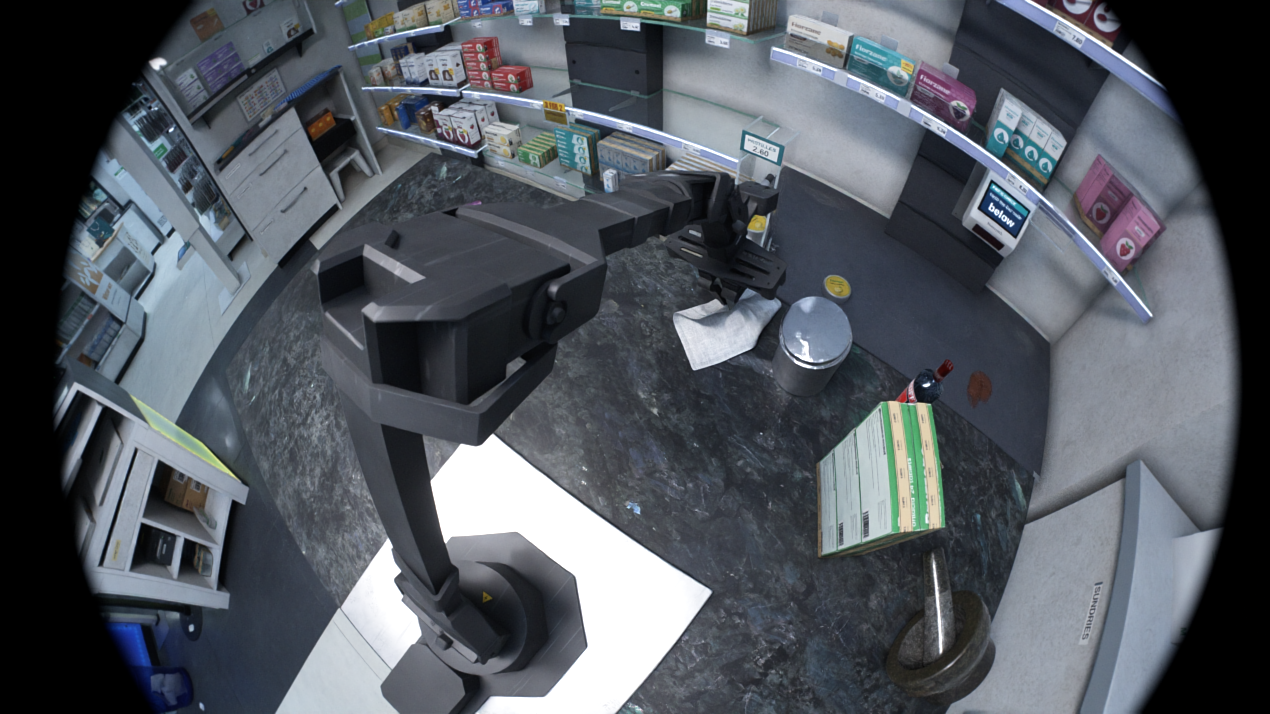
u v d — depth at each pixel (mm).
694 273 666
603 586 447
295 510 487
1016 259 731
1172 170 225
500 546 458
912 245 888
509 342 159
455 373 135
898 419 345
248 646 858
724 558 475
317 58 1341
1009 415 689
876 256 881
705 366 589
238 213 1505
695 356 597
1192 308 219
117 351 1425
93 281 1103
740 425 551
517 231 194
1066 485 508
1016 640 431
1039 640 366
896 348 767
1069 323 687
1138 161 278
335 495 503
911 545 464
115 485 456
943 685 274
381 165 2192
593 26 880
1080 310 632
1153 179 269
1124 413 374
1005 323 801
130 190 1752
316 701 822
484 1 794
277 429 550
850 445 419
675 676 409
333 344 138
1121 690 150
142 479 576
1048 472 603
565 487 518
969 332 786
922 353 761
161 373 1529
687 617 429
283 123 1239
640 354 601
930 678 283
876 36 571
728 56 852
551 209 237
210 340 1618
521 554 455
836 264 865
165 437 707
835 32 483
